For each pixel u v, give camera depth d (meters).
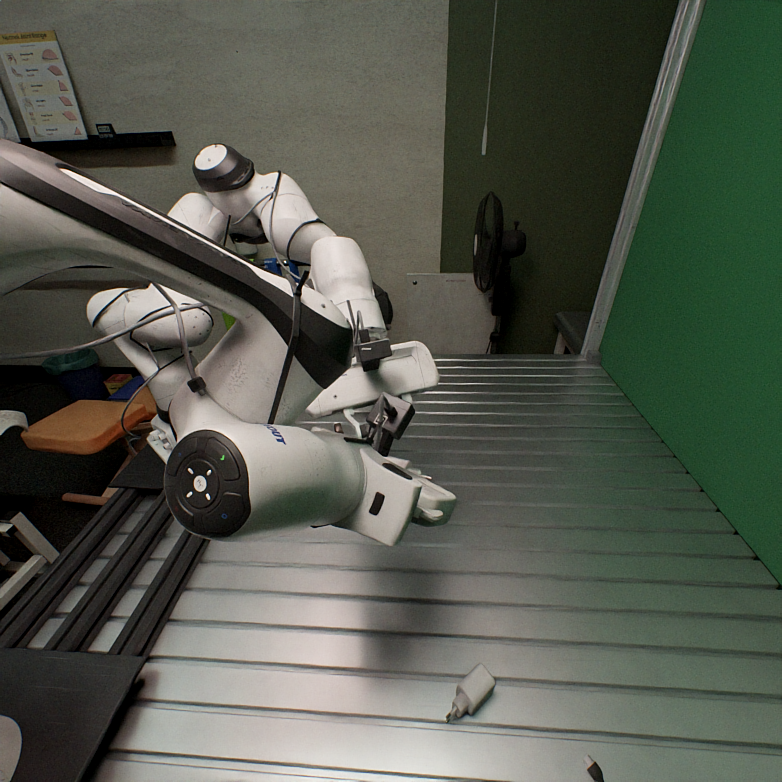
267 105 1.683
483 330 2.150
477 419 1.030
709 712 0.490
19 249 0.195
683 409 0.861
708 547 0.687
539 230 1.872
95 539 0.706
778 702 0.506
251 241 0.861
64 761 0.438
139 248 0.222
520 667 0.540
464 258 1.981
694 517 0.742
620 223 1.074
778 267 0.634
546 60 1.515
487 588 0.637
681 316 0.870
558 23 1.453
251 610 0.620
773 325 0.642
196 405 0.280
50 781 0.424
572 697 0.508
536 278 2.005
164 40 1.588
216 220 0.786
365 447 0.368
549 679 0.526
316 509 0.281
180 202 0.767
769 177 0.652
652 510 0.759
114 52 1.626
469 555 0.690
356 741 0.478
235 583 0.660
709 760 0.453
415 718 0.496
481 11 1.453
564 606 0.610
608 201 1.774
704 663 0.536
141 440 1.824
